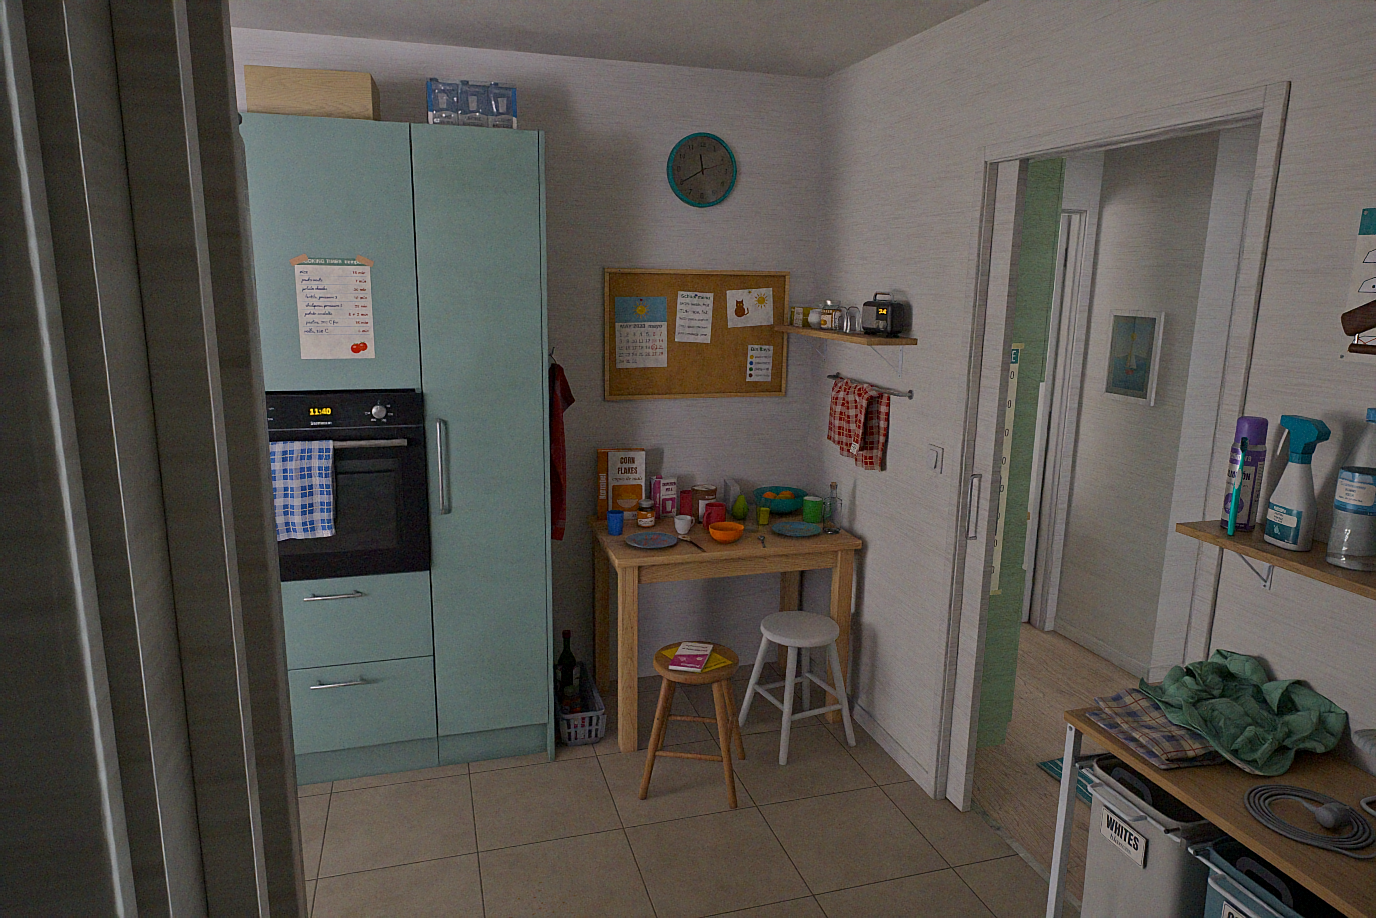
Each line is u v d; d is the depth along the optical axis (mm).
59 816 170
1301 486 1594
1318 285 1658
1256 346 1786
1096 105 2172
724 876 2609
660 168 3473
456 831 2796
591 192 3415
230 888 224
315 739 2946
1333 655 1661
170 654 203
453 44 3151
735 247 3624
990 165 2590
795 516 3683
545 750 3265
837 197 3516
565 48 3180
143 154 187
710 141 3485
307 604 2851
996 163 2591
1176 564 3835
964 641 2870
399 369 2789
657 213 3504
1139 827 1654
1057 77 2298
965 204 2704
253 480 257
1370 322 1019
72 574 164
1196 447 3736
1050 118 2330
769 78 3525
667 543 3255
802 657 3499
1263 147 1737
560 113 3325
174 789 201
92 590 171
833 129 3524
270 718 272
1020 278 2993
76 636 166
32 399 155
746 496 3862
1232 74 1811
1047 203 2965
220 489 205
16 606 161
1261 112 1754
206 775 217
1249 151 3511
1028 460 3151
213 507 205
